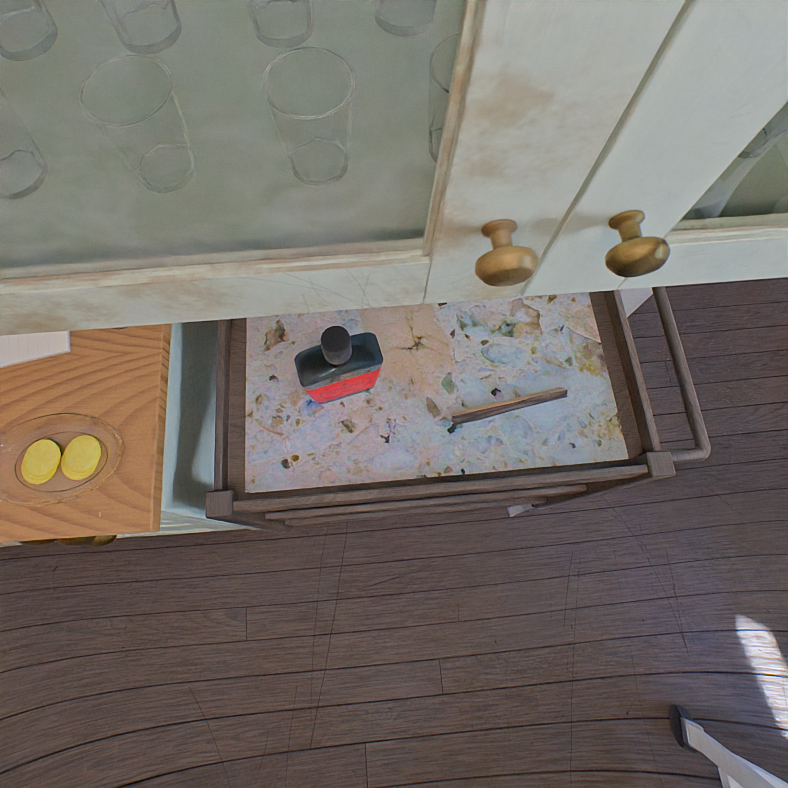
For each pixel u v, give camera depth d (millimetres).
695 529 1684
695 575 1635
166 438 935
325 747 1470
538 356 1059
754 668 1555
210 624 1579
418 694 1517
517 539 1673
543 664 1546
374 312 1090
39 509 847
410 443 995
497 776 1453
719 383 1861
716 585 1625
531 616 1593
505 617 1592
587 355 1060
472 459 985
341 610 1597
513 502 1488
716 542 1670
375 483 971
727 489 1729
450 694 1517
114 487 861
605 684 1529
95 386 922
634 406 1018
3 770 1474
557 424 1010
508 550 1661
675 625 1585
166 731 1483
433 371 1046
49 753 1478
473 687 1524
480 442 997
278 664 1542
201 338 1190
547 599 1610
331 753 1465
